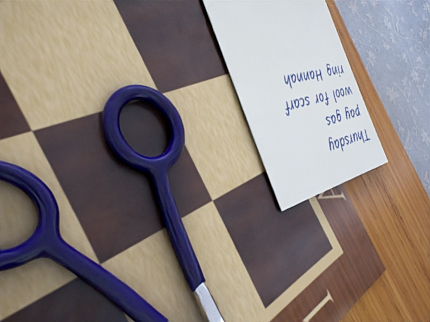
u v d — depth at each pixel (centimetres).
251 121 14.8
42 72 11.1
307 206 15.5
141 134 12.3
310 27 18.3
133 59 12.8
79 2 12.3
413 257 18.4
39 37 11.3
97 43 12.3
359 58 20.3
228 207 13.4
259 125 15.0
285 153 15.3
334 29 19.3
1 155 10.0
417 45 180.9
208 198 13.0
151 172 11.6
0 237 9.5
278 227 14.4
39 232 9.5
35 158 10.4
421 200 20.0
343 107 18.2
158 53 13.4
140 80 12.7
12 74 10.6
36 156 10.4
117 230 11.1
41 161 10.5
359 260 16.3
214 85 14.4
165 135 12.7
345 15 154.6
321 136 16.8
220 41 14.9
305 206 15.4
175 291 11.5
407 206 19.2
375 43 161.6
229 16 15.5
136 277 11.0
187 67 14.0
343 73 18.8
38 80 11.0
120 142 11.2
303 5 18.4
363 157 18.0
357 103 18.8
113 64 12.4
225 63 15.0
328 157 16.7
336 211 16.3
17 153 10.2
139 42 13.1
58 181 10.6
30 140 10.4
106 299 10.5
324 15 19.2
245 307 12.7
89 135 11.3
